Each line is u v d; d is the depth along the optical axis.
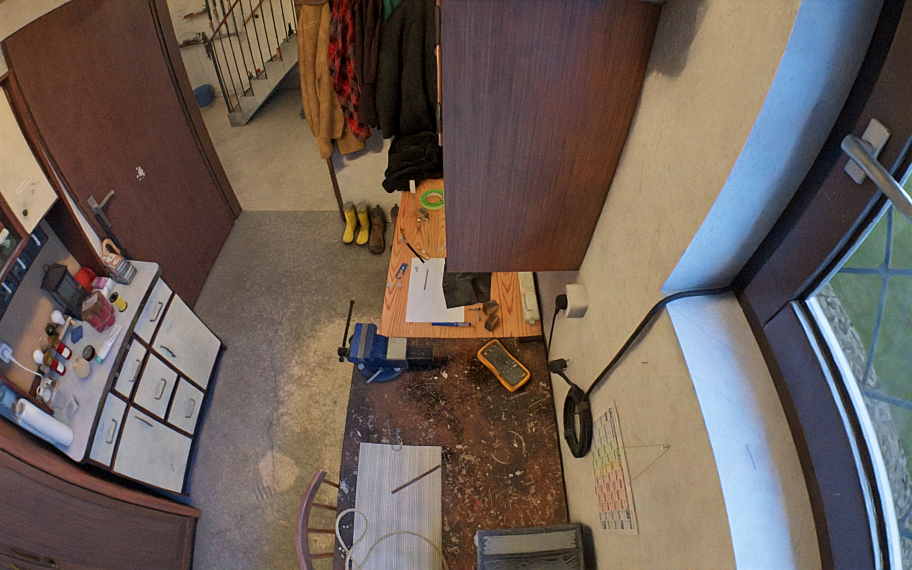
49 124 0.793
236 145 3.358
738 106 0.319
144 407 1.010
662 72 0.472
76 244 0.952
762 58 0.270
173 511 0.897
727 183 0.352
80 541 0.350
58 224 0.864
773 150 0.318
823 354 0.291
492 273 1.414
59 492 0.379
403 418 0.969
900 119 0.182
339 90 1.705
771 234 0.408
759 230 0.412
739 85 0.312
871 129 0.217
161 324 1.233
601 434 0.652
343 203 2.485
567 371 0.933
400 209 1.655
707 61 0.363
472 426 0.964
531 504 0.797
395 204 2.466
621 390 0.595
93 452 0.647
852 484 0.178
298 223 2.571
